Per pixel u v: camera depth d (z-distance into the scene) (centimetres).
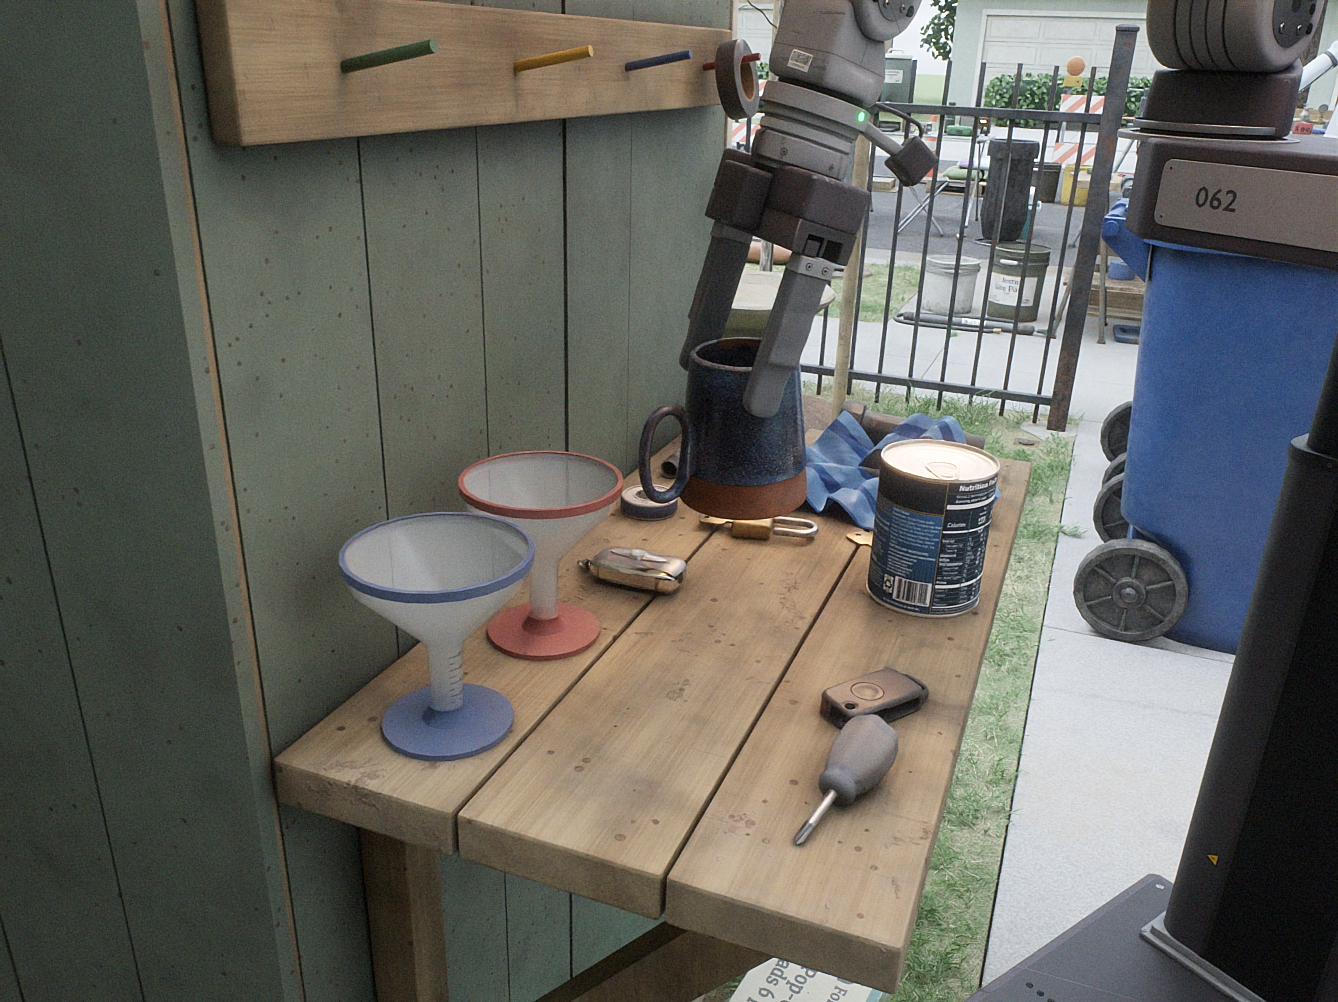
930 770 64.4
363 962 77.3
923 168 71.3
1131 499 251.1
